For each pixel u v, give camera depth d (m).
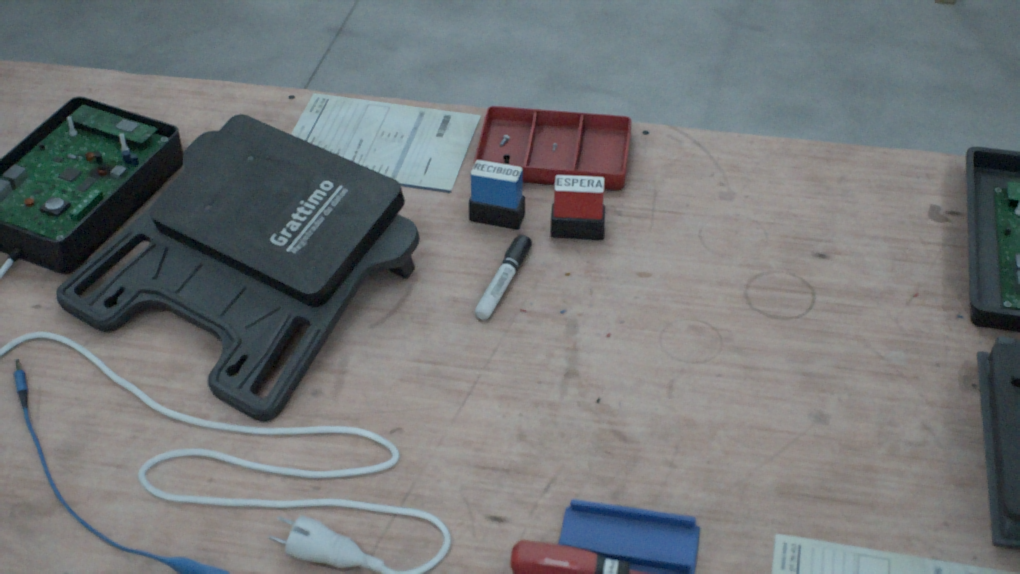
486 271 1.546
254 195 1.503
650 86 3.176
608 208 1.619
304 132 1.723
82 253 1.550
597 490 1.332
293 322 1.442
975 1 3.410
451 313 1.501
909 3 3.406
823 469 1.347
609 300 1.513
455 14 3.389
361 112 1.750
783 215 1.608
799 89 3.163
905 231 1.587
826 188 1.641
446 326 1.487
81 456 1.366
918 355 1.452
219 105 1.765
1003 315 1.454
